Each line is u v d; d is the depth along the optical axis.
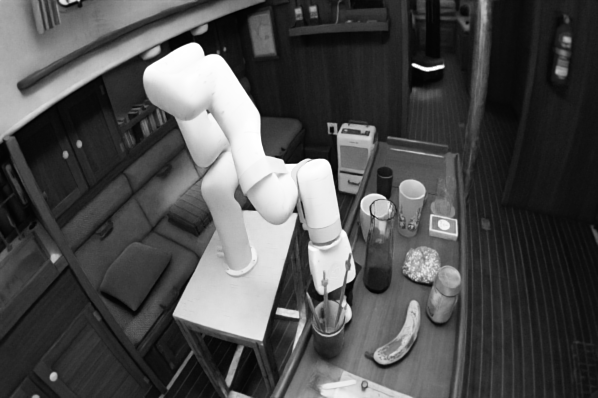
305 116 2.322
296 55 2.094
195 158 0.747
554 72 0.956
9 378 0.670
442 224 0.726
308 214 0.563
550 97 1.076
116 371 1.058
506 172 1.779
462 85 3.146
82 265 1.348
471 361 0.998
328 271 0.583
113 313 1.254
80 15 0.895
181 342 1.402
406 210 0.719
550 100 1.082
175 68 0.592
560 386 0.681
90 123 1.344
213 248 1.036
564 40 0.834
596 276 0.873
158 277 1.319
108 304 1.303
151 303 1.273
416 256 0.663
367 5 1.577
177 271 1.398
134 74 1.798
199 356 0.969
